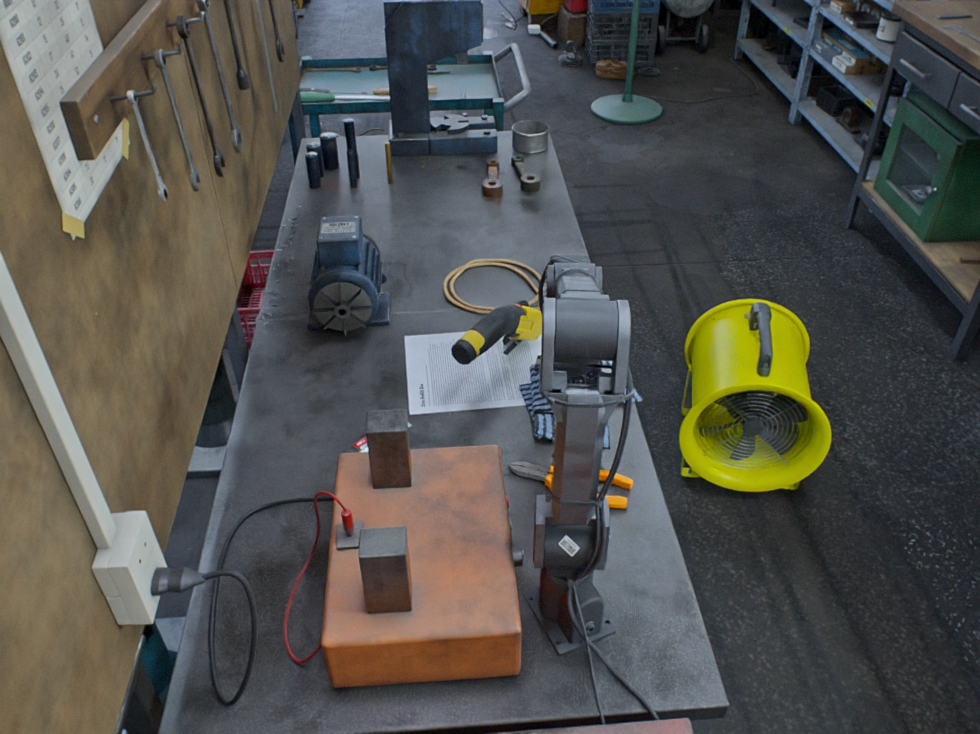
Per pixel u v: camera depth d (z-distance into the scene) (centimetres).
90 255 83.0
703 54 524.4
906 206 311.1
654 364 281.5
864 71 382.9
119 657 85.0
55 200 75.8
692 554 219.4
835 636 200.0
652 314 304.1
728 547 221.1
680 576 109.9
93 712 78.2
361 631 92.0
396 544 88.7
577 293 86.9
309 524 116.9
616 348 81.7
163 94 108.2
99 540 80.3
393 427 102.8
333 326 148.0
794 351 228.6
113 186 89.9
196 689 97.3
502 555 100.1
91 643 78.6
